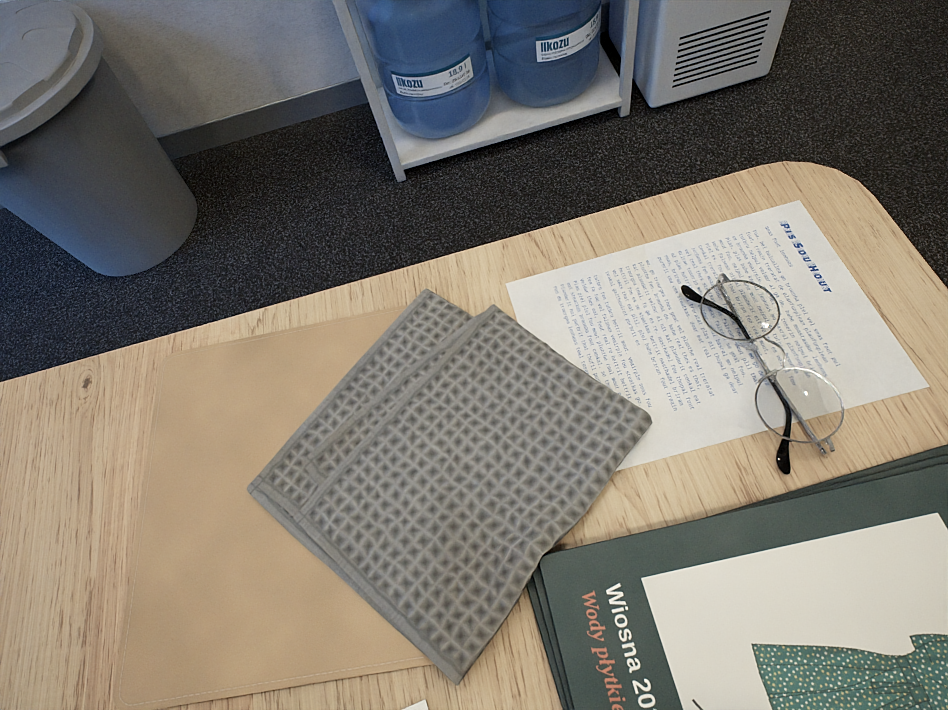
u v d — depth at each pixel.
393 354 0.461
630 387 0.426
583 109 1.528
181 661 0.384
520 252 0.498
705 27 1.377
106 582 0.420
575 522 0.376
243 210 1.639
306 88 1.702
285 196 1.639
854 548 0.342
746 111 1.516
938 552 0.335
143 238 1.511
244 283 1.514
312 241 1.545
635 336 0.444
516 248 0.500
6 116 1.147
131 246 1.507
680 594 0.345
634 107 1.586
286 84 1.679
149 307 1.527
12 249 1.713
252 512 0.425
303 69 1.653
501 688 0.351
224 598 0.399
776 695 0.316
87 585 0.421
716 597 0.342
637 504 0.387
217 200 1.675
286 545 0.409
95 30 1.264
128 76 1.568
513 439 0.410
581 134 1.571
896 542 0.341
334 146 1.703
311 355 0.480
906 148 1.384
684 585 0.347
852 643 0.321
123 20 1.455
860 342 0.414
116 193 1.389
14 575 0.434
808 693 0.314
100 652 0.398
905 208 1.310
